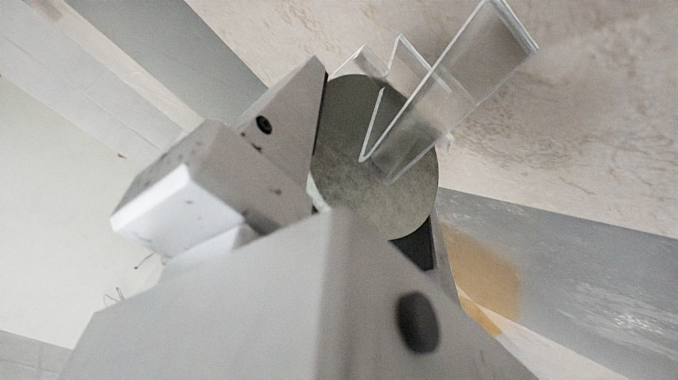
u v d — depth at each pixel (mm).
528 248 200
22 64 1444
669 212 112
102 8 300
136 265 2476
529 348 477
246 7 159
